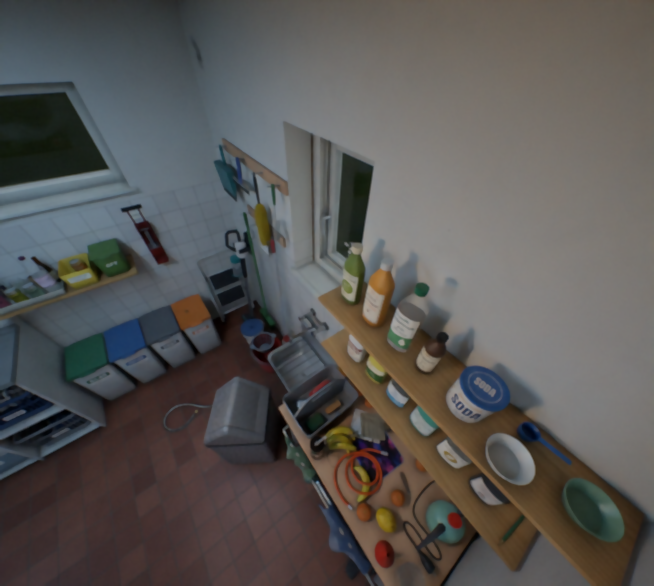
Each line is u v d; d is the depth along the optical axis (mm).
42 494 1842
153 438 2112
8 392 1684
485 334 713
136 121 1588
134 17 1345
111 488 1879
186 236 2207
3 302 1561
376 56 624
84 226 1747
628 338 470
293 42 825
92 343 2125
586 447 620
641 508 578
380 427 1381
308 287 1547
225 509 1819
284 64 905
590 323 507
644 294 429
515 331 639
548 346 590
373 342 866
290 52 855
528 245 535
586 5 354
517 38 420
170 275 2334
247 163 1511
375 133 722
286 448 2094
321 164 1233
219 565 1631
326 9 679
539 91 426
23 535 1694
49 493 1847
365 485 1187
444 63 517
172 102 1635
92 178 1733
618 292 454
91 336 2177
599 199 424
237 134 1491
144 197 1853
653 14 318
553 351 586
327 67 758
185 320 2320
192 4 1257
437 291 786
